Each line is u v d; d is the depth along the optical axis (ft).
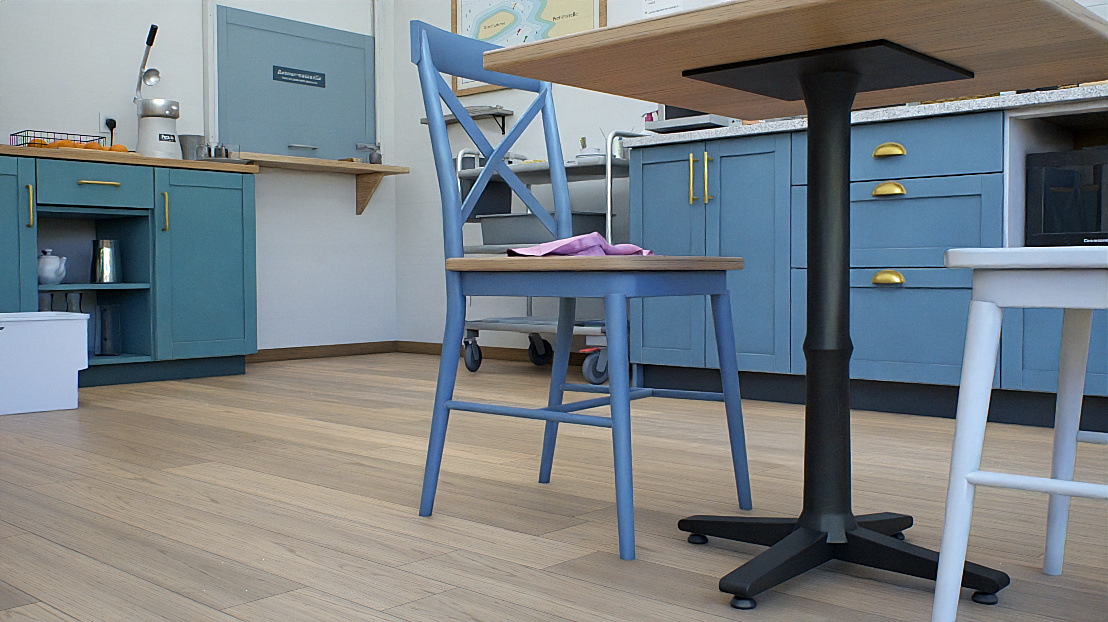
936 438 8.723
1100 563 4.998
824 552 4.763
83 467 7.567
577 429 9.295
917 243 9.892
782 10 3.735
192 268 13.663
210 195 13.833
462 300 5.861
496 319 14.809
